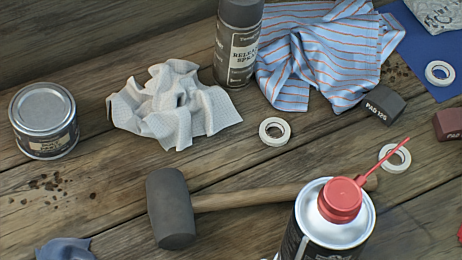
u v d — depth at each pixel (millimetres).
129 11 1173
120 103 1124
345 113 1203
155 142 1147
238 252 1062
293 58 1219
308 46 1217
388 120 1183
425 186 1142
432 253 1084
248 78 1196
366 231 882
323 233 863
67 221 1067
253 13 1061
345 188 854
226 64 1155
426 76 1250
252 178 1127
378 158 1163
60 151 1109
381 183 1139
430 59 1274
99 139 1142
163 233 1014
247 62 1154
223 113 1181
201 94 1125
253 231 1081
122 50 1236
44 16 1091
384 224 1103
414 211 1118
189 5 1235
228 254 1059
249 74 1188
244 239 1073
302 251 899
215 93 1184
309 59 1223
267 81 1191
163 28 1249
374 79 1218
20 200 1078
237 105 1195
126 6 1161
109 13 1154
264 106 1198
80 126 1152
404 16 1322
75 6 1106
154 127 1096
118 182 1106
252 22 1077
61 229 1060
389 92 1191
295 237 897
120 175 1112
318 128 1184
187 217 1028
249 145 1157
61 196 1087
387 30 1298
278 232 1083
